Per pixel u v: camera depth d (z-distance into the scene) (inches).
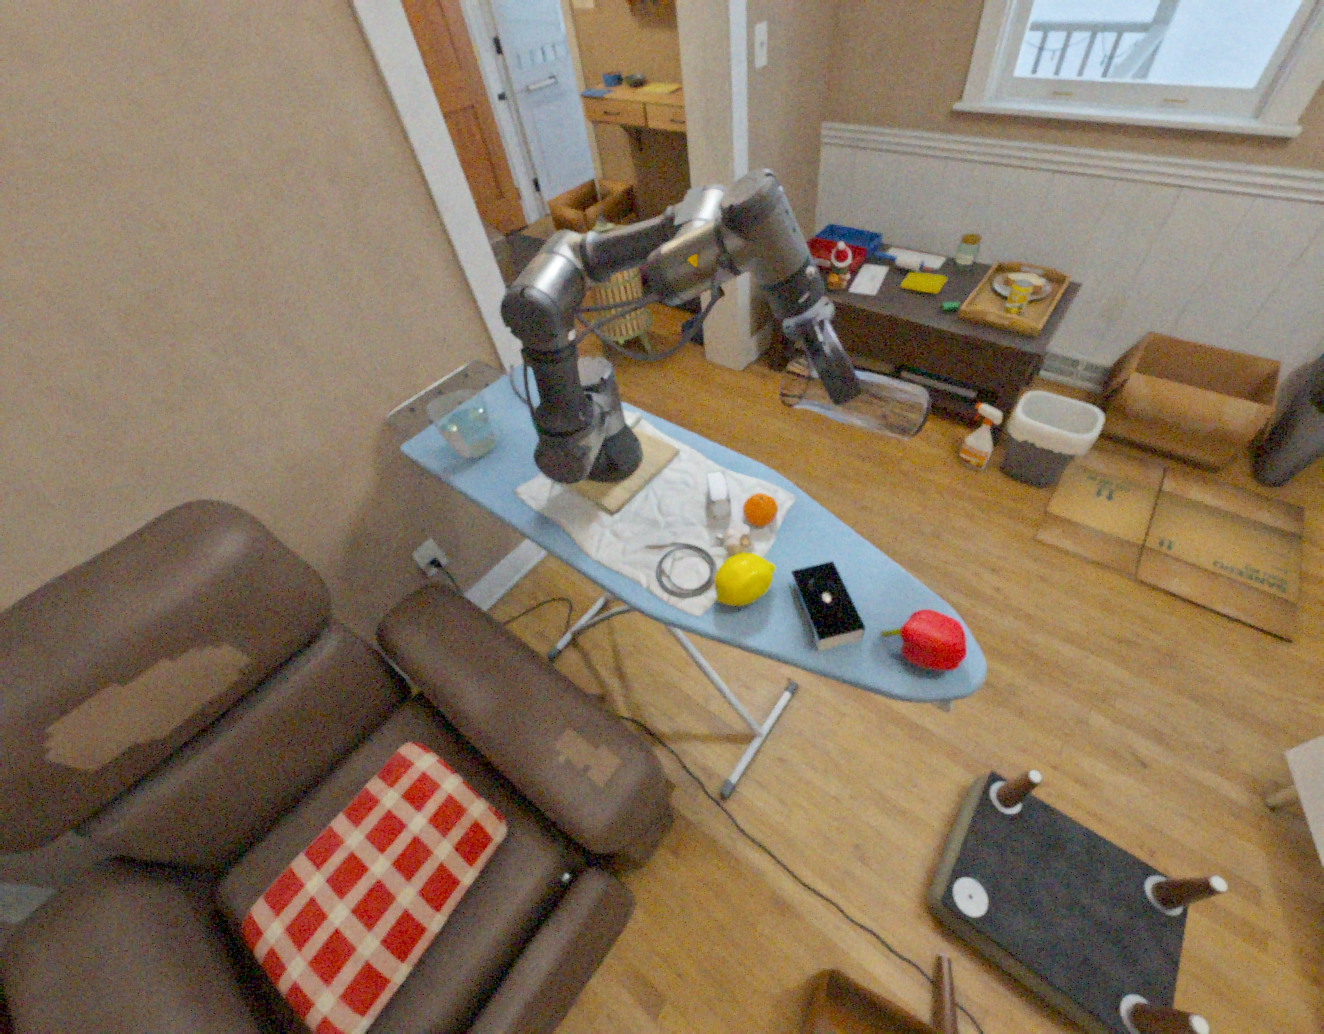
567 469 33.22
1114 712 59.82
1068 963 43.06
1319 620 64.47
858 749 59.67
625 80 107.55
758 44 74.33
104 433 38.15
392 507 58.67
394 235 47.85
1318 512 74.20
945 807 55.34
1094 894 45.69
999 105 79.05
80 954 33.43
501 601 76.54
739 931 50.32
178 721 33.98
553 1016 39.81
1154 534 73.38
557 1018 40.76
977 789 52.78
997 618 68.26
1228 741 56.97
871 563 34.38
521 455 43.81
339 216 44.02
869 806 56.00
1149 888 45.56
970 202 89.89
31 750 28.82
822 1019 46.00
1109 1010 41.15
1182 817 53.01
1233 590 67.13
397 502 58.91
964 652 27.95
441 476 43.09
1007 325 77.09
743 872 53.26
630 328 107.67
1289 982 44.97
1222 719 58.40
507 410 47.82
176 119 34.84
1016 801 48.38
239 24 35.34
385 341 50.95
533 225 164.41
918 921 49.64
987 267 89.52
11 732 28.12
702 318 24.85
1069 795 55.06
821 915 50.55
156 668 31.81
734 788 58.23
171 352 39.23
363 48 40.88
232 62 35.79
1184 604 67.27
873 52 85.17
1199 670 61.94
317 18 38.19
